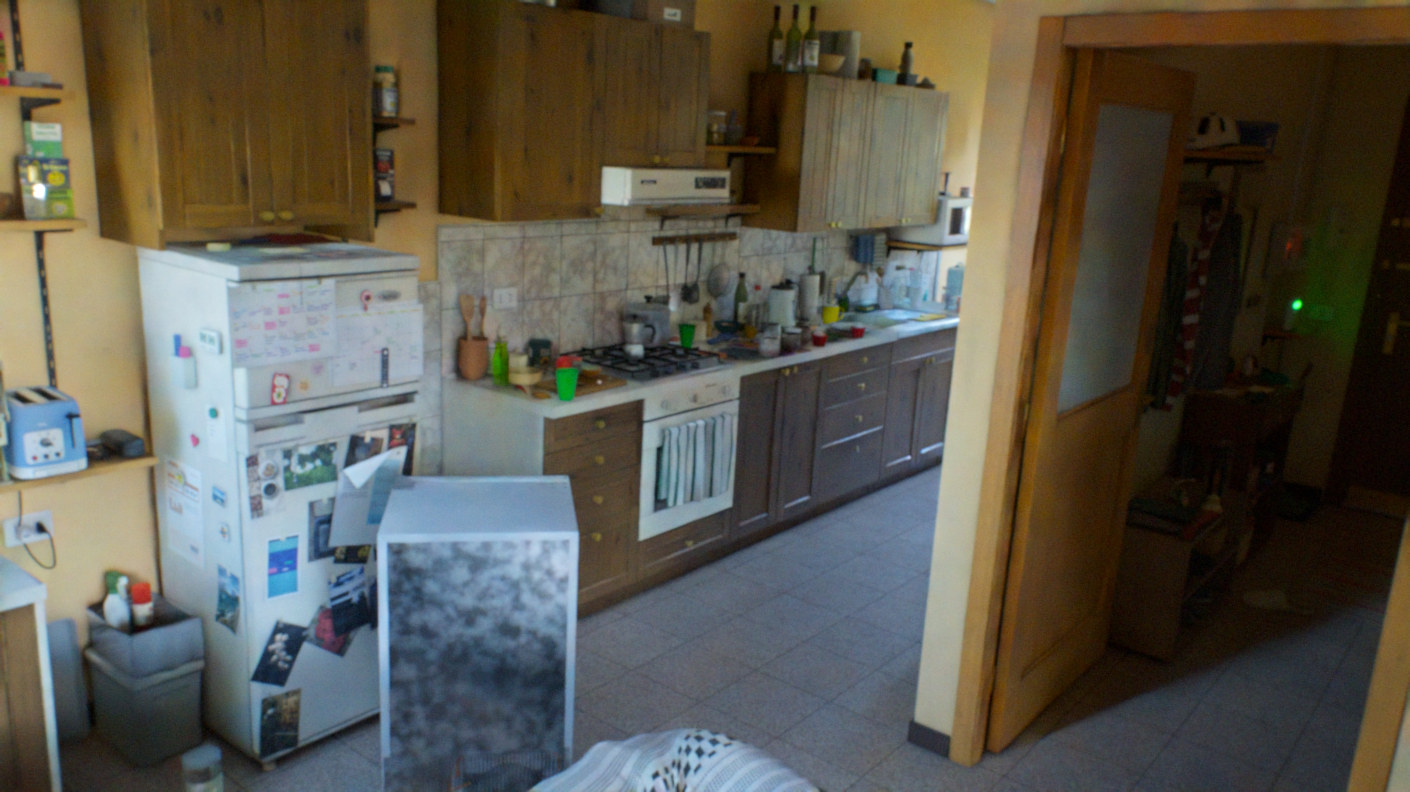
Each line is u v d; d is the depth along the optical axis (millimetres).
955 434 3186
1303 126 5558
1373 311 5842
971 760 3329
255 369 2825
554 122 3831
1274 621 4520
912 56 5908
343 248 3174
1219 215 4610
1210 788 3301
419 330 3200
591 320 4629
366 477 3114
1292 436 6194
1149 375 4065
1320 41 2466
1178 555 3977
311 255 2982
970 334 3106
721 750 2109
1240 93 4548
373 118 3451
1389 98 5665
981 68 6980
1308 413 6125
